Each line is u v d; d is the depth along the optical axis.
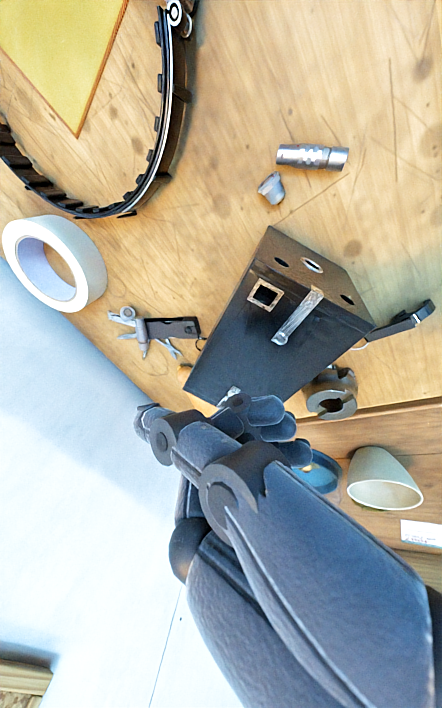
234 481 0.060
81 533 0.308
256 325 0.159
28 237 0.256
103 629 0.294
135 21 0.158
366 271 0.214
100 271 0.282
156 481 0.422
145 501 0.393
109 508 0.345
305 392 0.293
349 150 0.168
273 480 0.061
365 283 0.221
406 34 0.133
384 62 0.141
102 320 0.352
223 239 0.231
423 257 0.196
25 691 0.221
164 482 0.434
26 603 0.250
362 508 0.522
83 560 0.301
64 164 0.227
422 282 0.208
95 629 0.288
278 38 0.146
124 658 0.302
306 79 0.153
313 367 0.168
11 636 0.235
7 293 0.329
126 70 0.174
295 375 0.177
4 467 0.270
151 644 0.332
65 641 0.264
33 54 0.182
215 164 0.195
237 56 0.155
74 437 0.338
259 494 0.058
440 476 0.396
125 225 0.249
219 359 0.189
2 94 0.205
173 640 0.357
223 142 0.185
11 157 0.211
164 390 0.425
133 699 0.296
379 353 0.262
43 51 0.179
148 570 0.361
